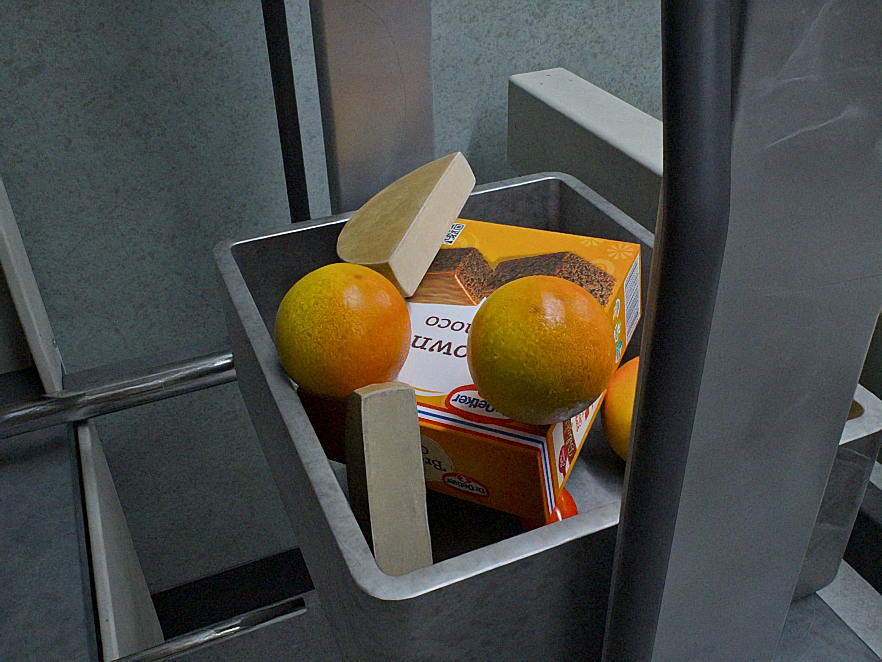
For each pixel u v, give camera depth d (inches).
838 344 11.54
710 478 11.98
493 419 18.12
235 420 41.12
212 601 46.38
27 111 30.69
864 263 10.87
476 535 20.14
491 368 16.29
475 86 37.05
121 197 33.57
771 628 15.08
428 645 14.34
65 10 29.54
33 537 26.40
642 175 27.54
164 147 33.23
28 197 32.21
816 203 9.96
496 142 38.89
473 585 13.98
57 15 29.52
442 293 21.45
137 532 42.26
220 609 46.92
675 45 8.00
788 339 11.06
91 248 34.14
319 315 17.43
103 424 38.42
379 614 13.77
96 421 38.21
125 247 34.66
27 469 28.94
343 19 22.57
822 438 12.58
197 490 42.38
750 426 11.72
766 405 11.61
